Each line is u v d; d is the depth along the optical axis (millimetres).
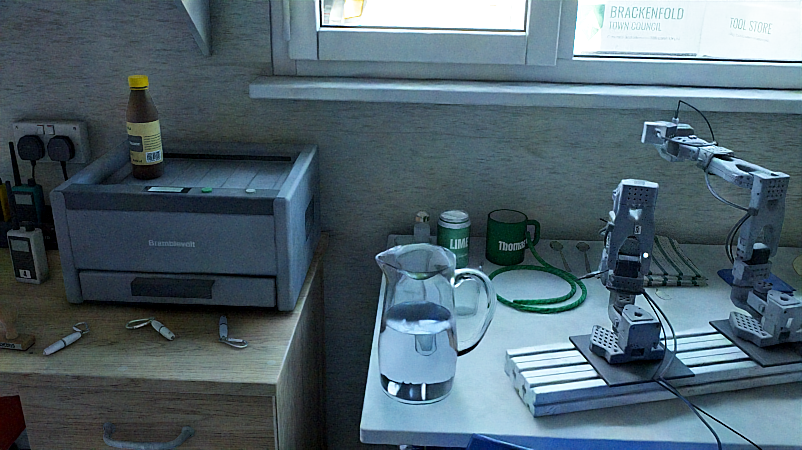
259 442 1168
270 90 1457
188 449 1179
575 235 1641
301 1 1462
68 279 1286
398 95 1449
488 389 1097
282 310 1291
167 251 1257
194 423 1160
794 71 1491
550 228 1637
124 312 1296
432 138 1573
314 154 1476
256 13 1493
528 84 1502
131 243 1255
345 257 1685
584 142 1562
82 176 1304
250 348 1192
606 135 1554
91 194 1227
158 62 1538
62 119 1593
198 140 1597
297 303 1339
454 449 1364
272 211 1224
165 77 1549
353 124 1569
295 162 1406
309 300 1468
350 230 1660
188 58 1532
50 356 1158
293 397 1316
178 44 1522
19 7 1508
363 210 1641
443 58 1491
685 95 1430
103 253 1264
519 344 1218
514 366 1095
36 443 1189
